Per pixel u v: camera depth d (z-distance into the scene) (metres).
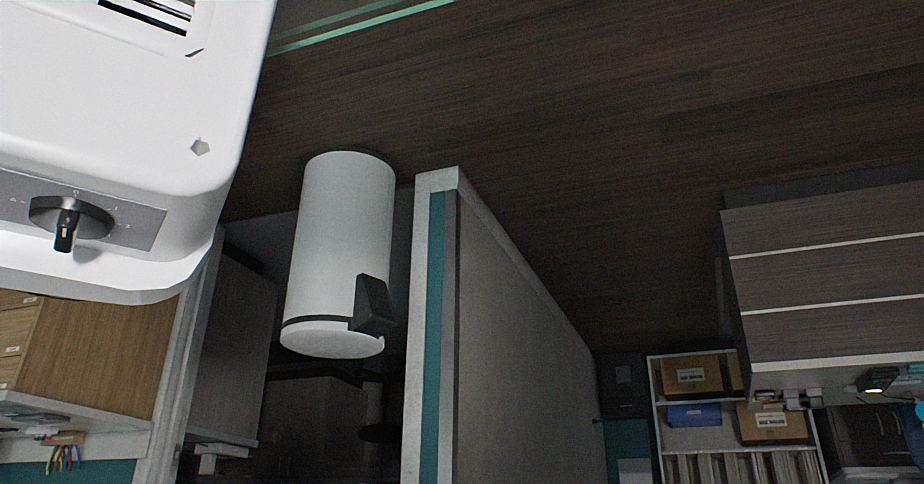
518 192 2.527
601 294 3.530
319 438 4.748
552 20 1.695
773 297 2.212
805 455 3.789
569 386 3.697
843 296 2.129
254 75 0.245
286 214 2.730
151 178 0.211
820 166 2.314
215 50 0.239
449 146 2.244
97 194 0.216
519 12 1.671
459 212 2.314
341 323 1.952
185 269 0.275
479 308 2.360
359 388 5.330
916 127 2.089
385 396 4.939
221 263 2.849
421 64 1.861
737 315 2.392
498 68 1.871
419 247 2.258
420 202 2.346
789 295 2.195
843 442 3.536
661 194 2.521
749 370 2.243
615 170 2.367
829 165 2.307
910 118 2.046
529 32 1.736
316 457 4.687
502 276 2.723
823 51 1.777
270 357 4.852
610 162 2.318
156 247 0.256
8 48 0.201
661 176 2.399
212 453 2.708
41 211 0.218
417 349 2.081
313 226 2.120
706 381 4.174
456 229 2.253
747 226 2.357
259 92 1.988
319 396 4.910
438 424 1.952
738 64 1.833
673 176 2.397
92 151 0.203
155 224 0.236
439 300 2.145
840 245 2.203
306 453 4.733
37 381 1.986
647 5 1.639
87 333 2.178
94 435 2.432
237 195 2.586
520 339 2.836
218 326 2.766
